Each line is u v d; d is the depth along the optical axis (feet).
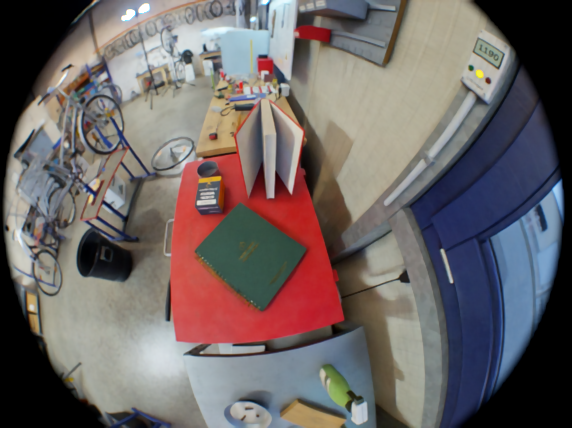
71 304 1.995
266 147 1.268
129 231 4.304
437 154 0.620
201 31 8.847
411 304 1.248
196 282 1.415
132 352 2.264
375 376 1.563
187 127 7.396
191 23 7.348
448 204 0.618
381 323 1.738
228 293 1.402
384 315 1.693
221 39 3.522
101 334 2.101
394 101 1.189
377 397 1.287
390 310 1.589
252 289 1.383
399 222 1.036
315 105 3.091
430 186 0.785
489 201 0.345
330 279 1.535
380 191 1.754
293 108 4.690
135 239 4.068
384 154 1.568
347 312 2.822
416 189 0.831
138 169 5.780
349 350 1.216
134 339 2.544
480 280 0.362
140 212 4.727
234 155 2.312
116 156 3.712
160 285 3.642
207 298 1.351
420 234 0.899
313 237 1.756
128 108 10.169
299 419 0.699
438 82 0.632
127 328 2.657
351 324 1.542
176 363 2.535
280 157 1.859
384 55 0.943
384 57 0.963
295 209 1.917
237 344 2.062
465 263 0.484
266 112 1.339
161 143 6.714
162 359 2.483
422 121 0.956
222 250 1.545
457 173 0.554
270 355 1.187
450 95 0.585
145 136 7.127
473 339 0.265
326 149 3.042
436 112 0.784
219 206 1.686
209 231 1.704
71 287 2.392
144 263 3.870
